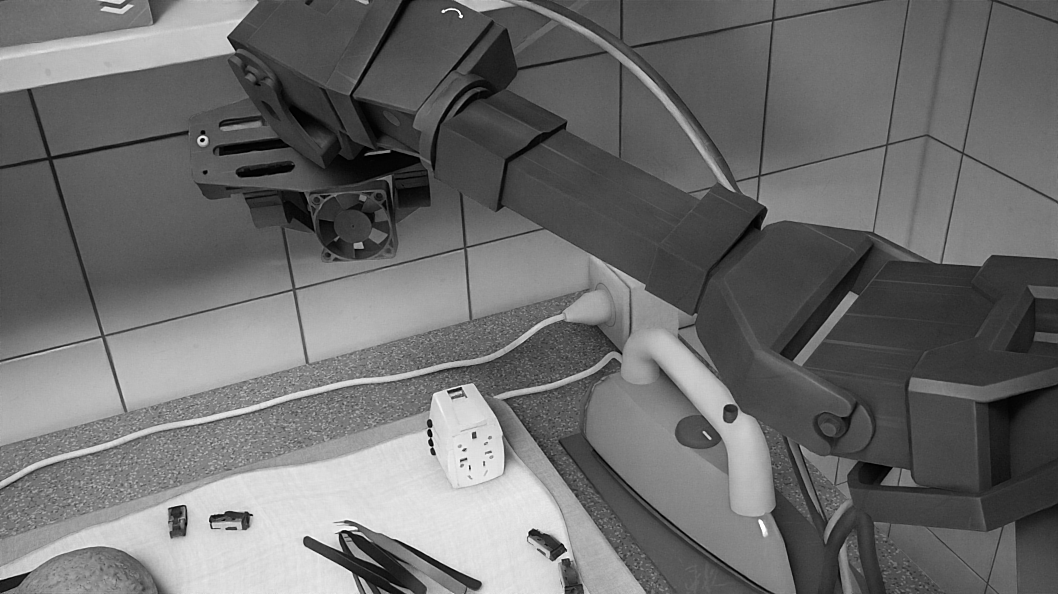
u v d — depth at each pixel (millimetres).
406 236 1203
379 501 906
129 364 1141
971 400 329
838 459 1730
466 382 1175
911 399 341
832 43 1314
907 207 1508
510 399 1147
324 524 886
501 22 996
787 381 364
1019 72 1285
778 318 378
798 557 935
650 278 416
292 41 476
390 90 456
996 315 363
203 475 1062
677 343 962
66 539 880
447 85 453
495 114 450
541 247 1285
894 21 1337
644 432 979
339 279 1197
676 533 957
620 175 441
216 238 1112
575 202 423
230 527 882
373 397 1159
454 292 1266
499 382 1173
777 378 366
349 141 541
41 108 982
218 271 1131
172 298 1124
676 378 941
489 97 464
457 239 1232
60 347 1103
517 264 1283
